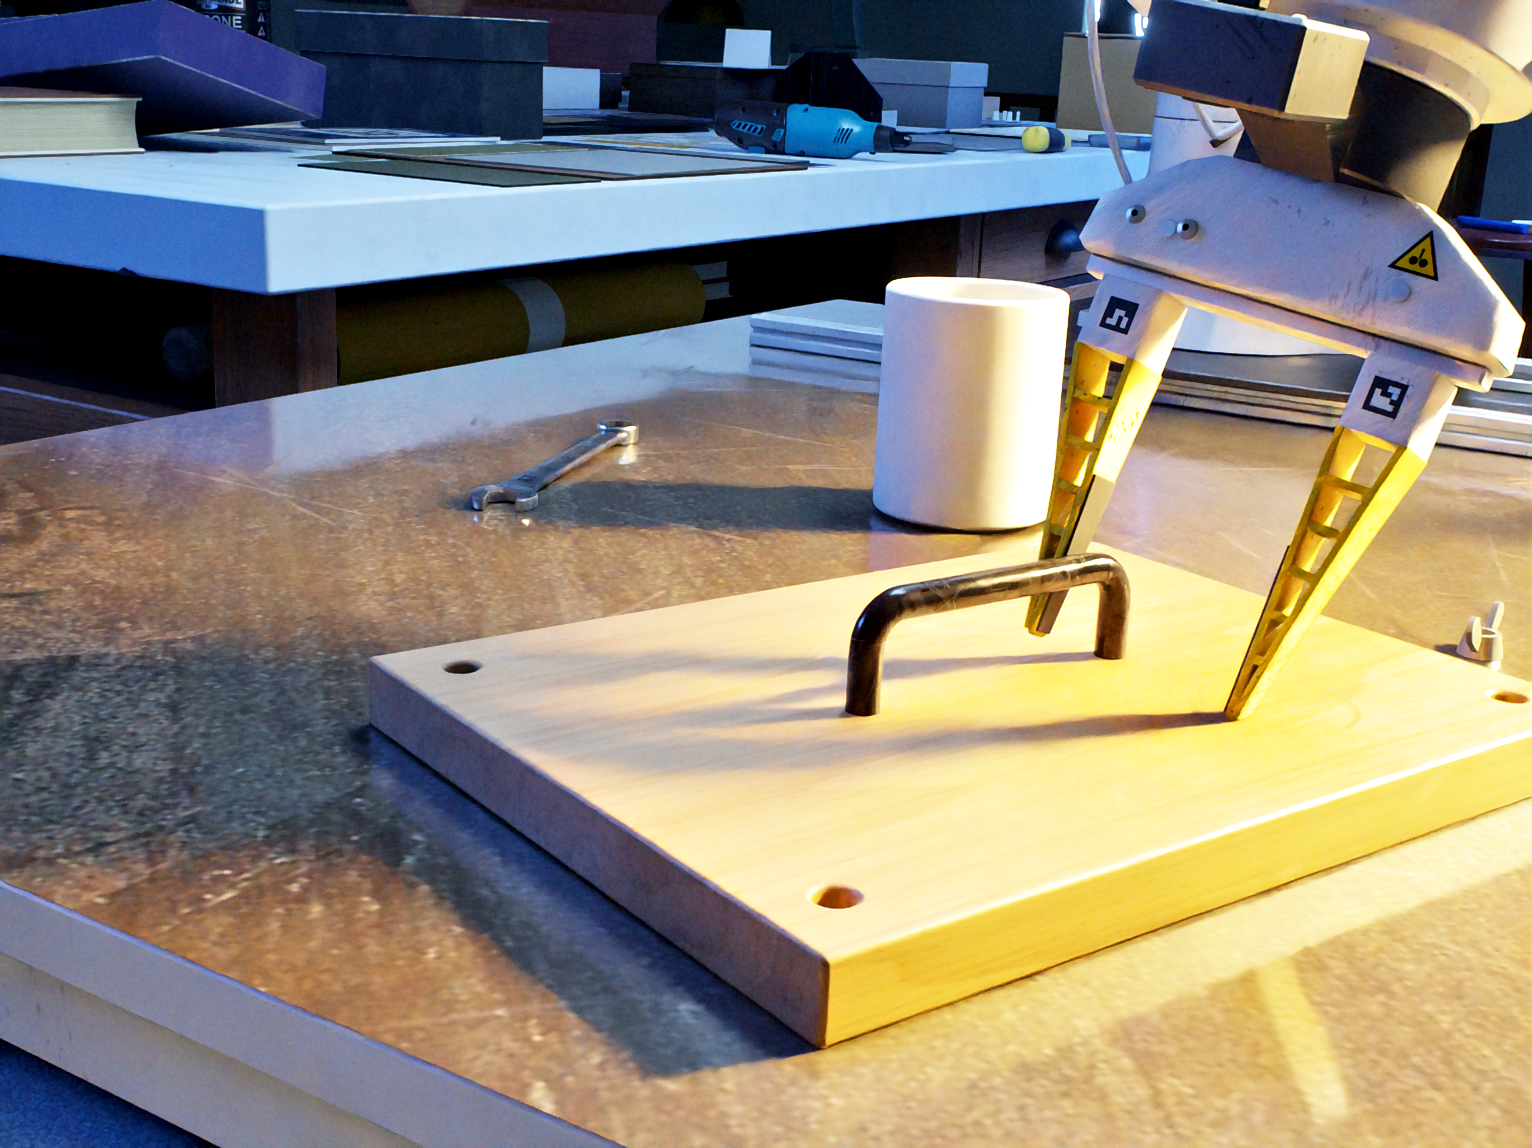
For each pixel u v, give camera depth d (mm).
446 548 740
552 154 1698
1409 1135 362
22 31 1562
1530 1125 367
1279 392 1057
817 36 7270
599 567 723
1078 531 557
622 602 680
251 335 1313
